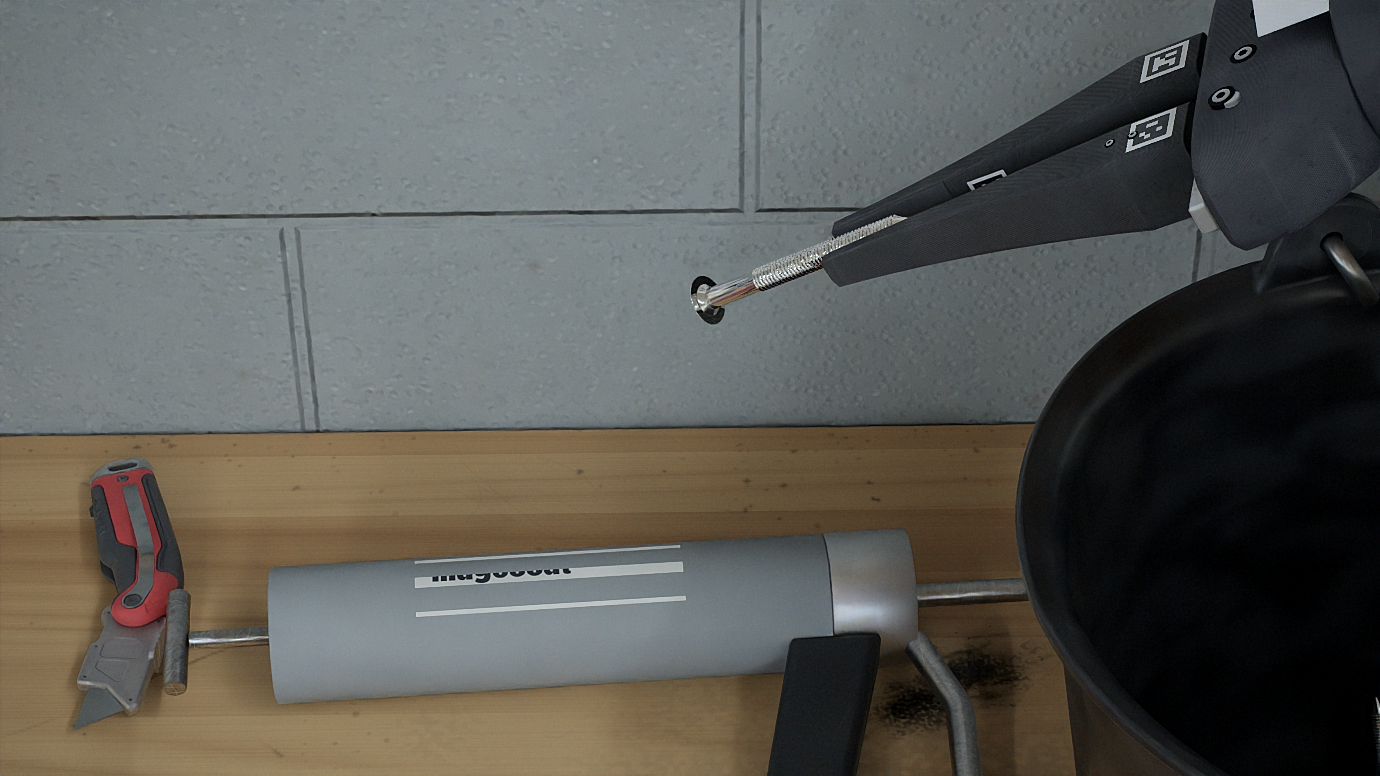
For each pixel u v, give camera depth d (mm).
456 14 1280
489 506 1372
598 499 1375
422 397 1408
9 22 1280
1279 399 1072
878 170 1331
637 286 1369
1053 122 920
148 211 1341
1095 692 894
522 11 1279
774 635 1251
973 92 1306
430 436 1411
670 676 1264
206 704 1275
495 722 1265
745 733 1259
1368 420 1086
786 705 1226
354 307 1375
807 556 1259
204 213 1342
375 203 1339
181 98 1305
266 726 1264
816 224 1348
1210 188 844
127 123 1312
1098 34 1288
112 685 1265
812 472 1388
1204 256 1361
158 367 1395
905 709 1268
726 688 1279
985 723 1262
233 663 1294
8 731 1263
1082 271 1366
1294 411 1077
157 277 1364
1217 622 1107
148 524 1332
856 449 1401
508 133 1317
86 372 1397
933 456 1397
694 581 1251
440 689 1257
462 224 1347
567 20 1282
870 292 1372
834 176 1332
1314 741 1155
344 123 1313
